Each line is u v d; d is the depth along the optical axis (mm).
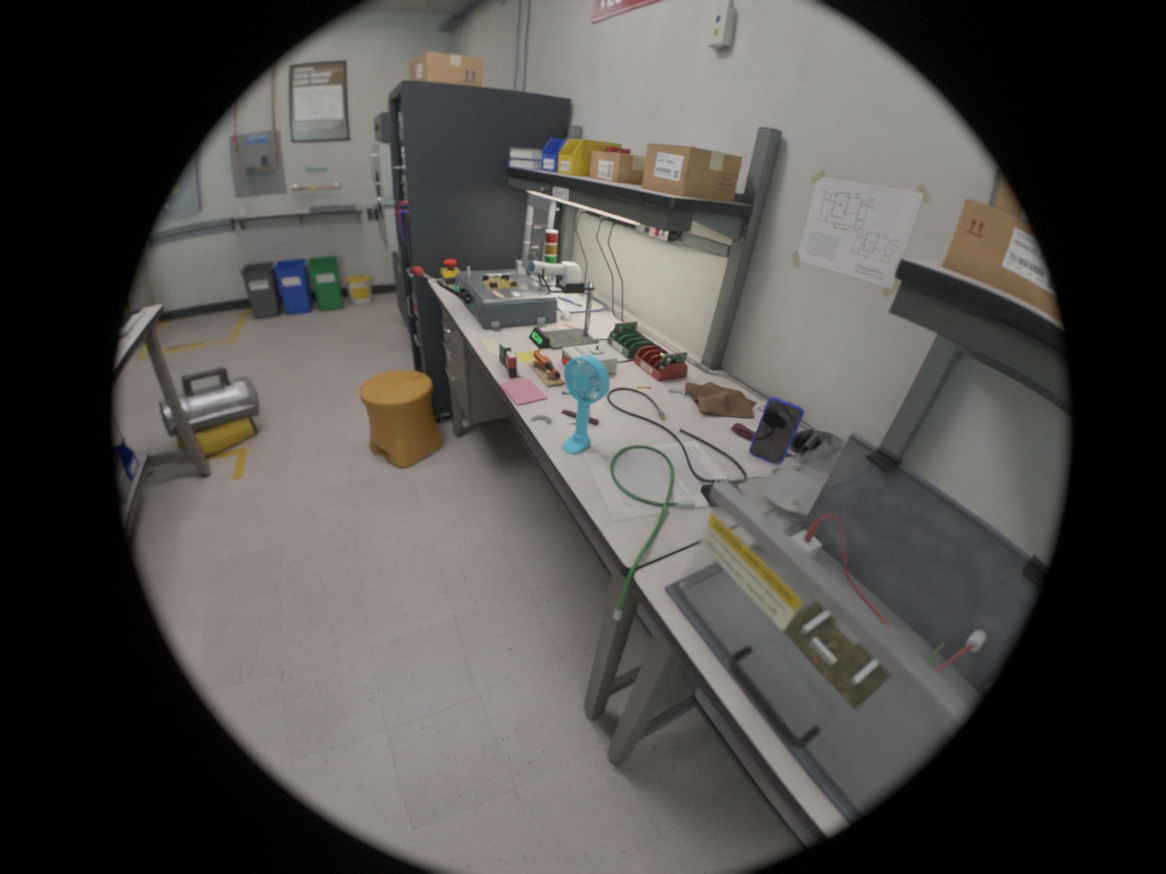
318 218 3751
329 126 3377
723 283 1271
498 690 1300
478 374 1810
